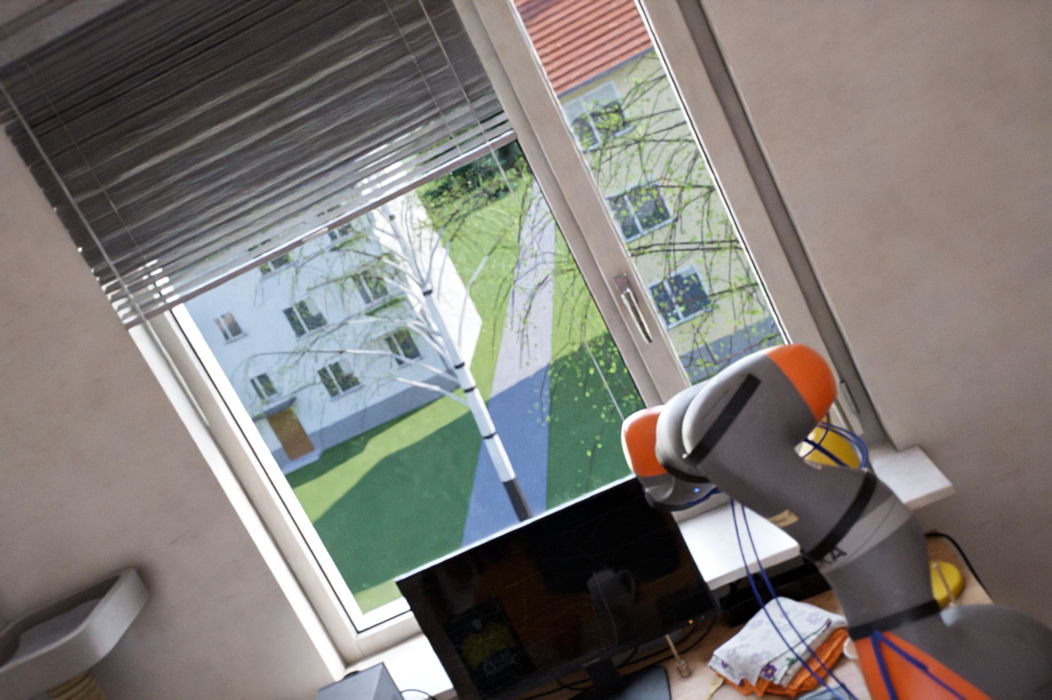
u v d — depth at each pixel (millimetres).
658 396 2554
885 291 2373
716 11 2240
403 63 2258
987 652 1403
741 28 2247
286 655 2681
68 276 2455
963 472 2471
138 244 2391
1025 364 2401
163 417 2533
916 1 2220
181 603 2657
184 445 2549
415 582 2231
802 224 2344
